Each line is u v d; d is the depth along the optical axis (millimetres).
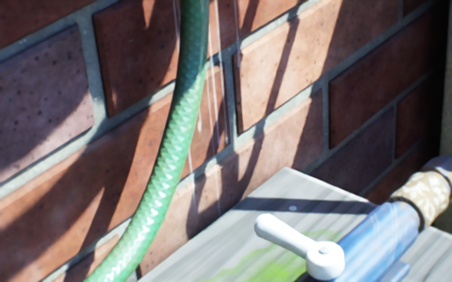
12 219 489
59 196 513
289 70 660
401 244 563
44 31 471
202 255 610
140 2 514
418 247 602
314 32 670
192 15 501
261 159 671
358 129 783
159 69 546
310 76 685
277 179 678
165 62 549
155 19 529
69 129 503
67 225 526
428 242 606
